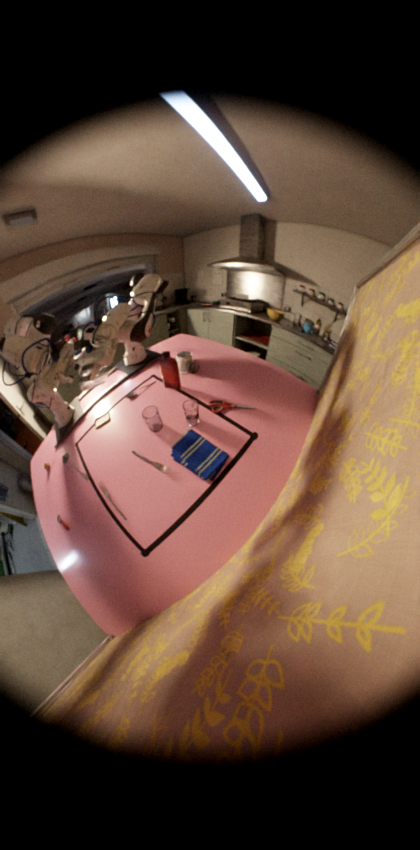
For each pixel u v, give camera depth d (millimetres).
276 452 576
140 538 386
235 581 189
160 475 527
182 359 777
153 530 410
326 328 1121
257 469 540
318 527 137
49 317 131
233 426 645
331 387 494
